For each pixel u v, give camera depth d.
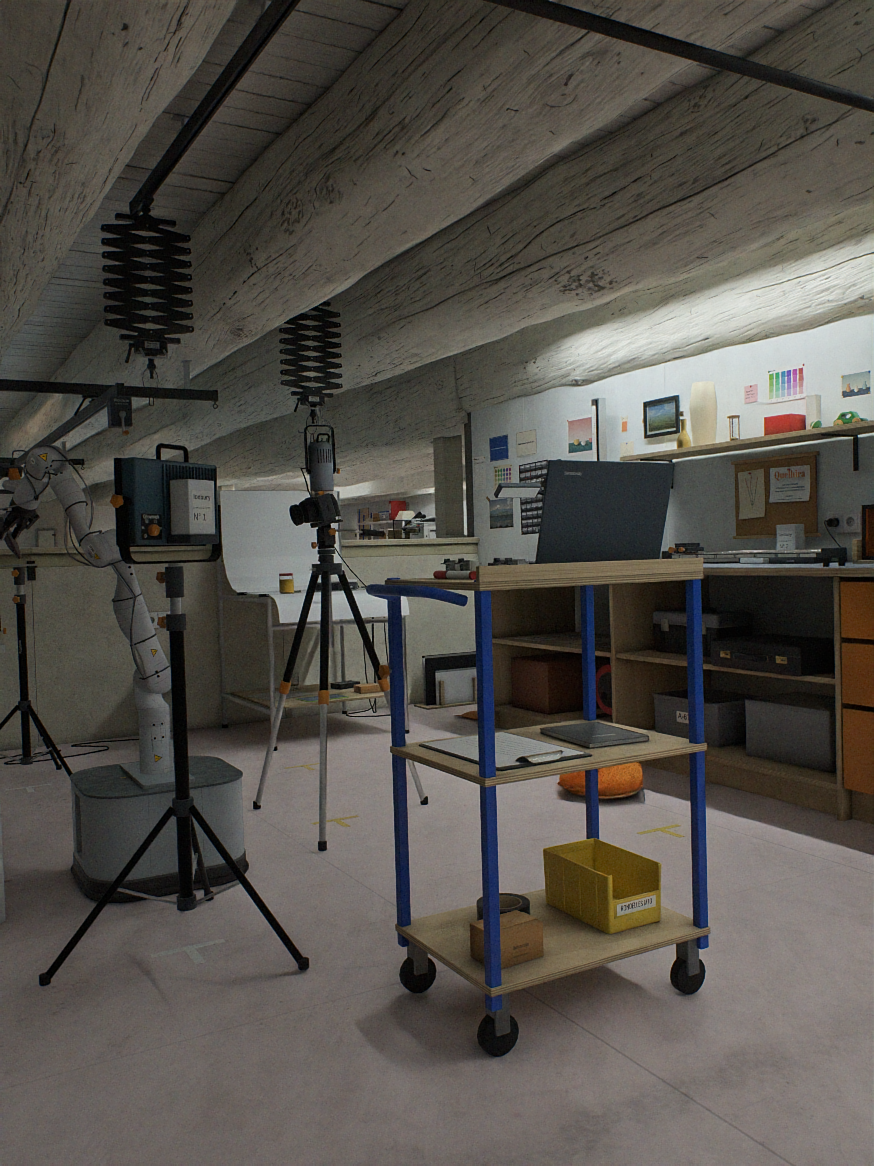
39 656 5.156
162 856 2.825
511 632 5.357
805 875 2.846
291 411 6.869
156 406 9.265
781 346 4.258
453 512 7.135
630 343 5.008
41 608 5.158
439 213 2.947
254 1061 1.891
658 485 2.078
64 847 3.338
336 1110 1.717
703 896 2.103
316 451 5.125
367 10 2.752
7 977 2.306
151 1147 1.624
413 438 7.199
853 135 2.716
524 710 5.131
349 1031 1.998
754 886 2.768
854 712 3.320
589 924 2.139
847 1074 1.784
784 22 2.882
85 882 2.845
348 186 2.993
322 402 5.229
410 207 2.963
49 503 16.786
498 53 2.254
